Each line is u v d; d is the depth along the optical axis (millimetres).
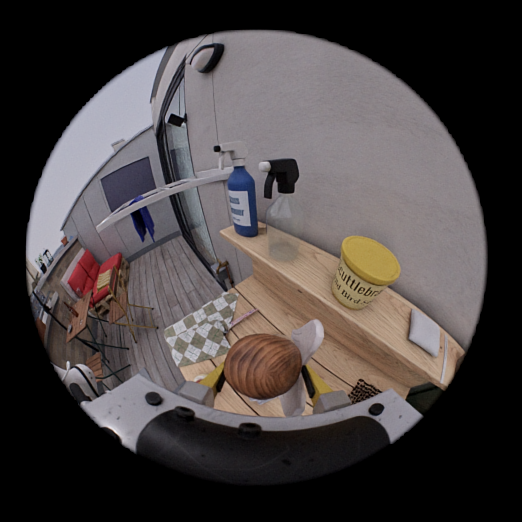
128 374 660
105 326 1040
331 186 219
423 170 62
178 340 383
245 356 51
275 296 557
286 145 235
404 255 153
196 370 325
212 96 245
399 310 148
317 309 390
